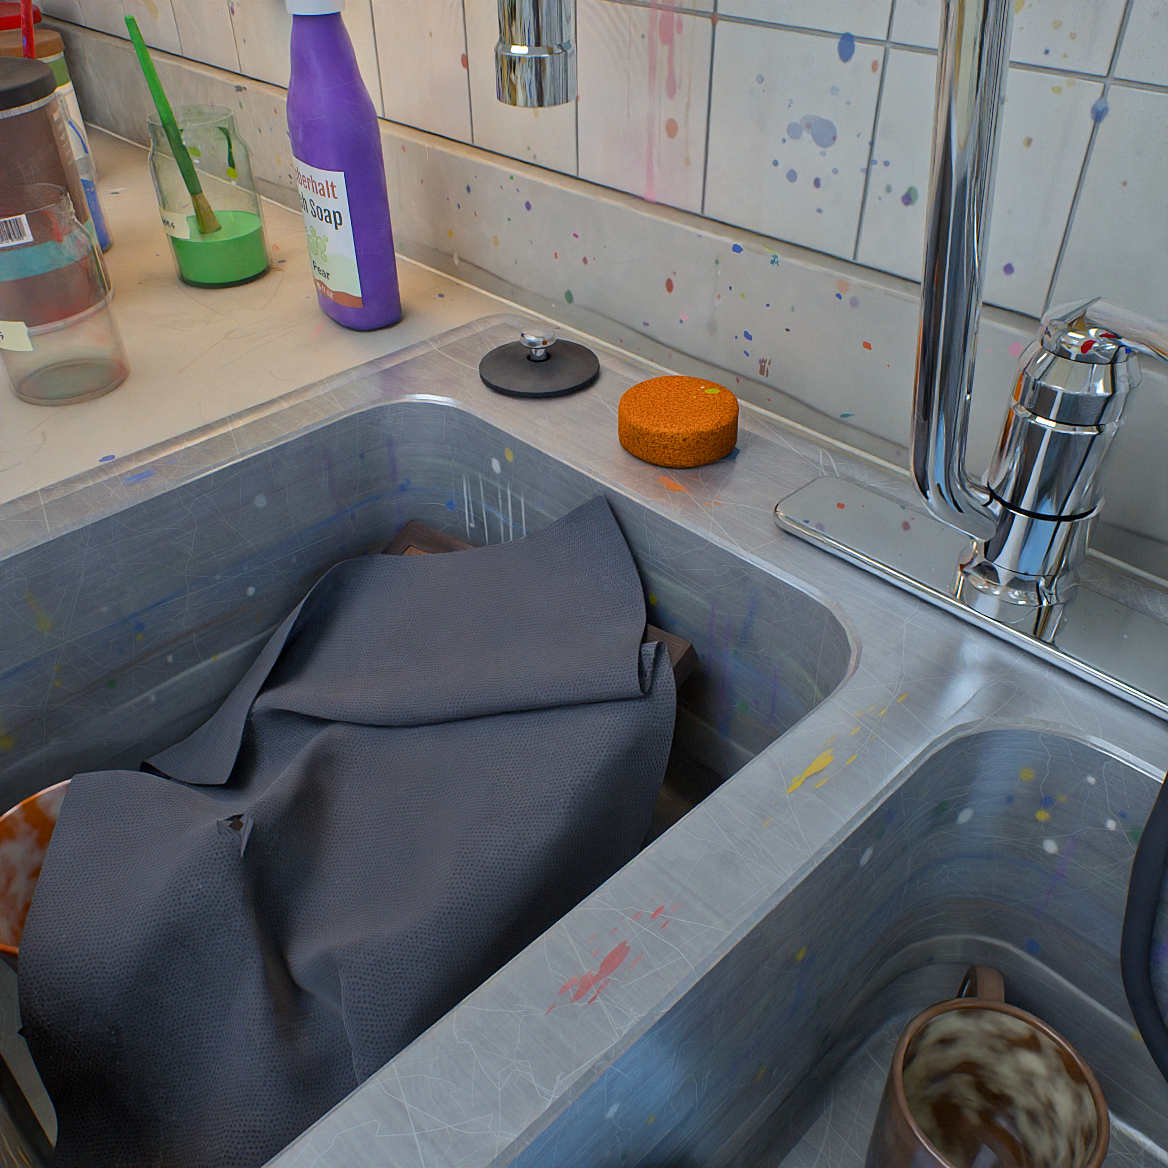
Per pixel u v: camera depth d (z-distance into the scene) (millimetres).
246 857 523
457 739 583
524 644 607
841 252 586
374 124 689
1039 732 443
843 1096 514
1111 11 442
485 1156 308
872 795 413
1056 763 448
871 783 418
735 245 620
